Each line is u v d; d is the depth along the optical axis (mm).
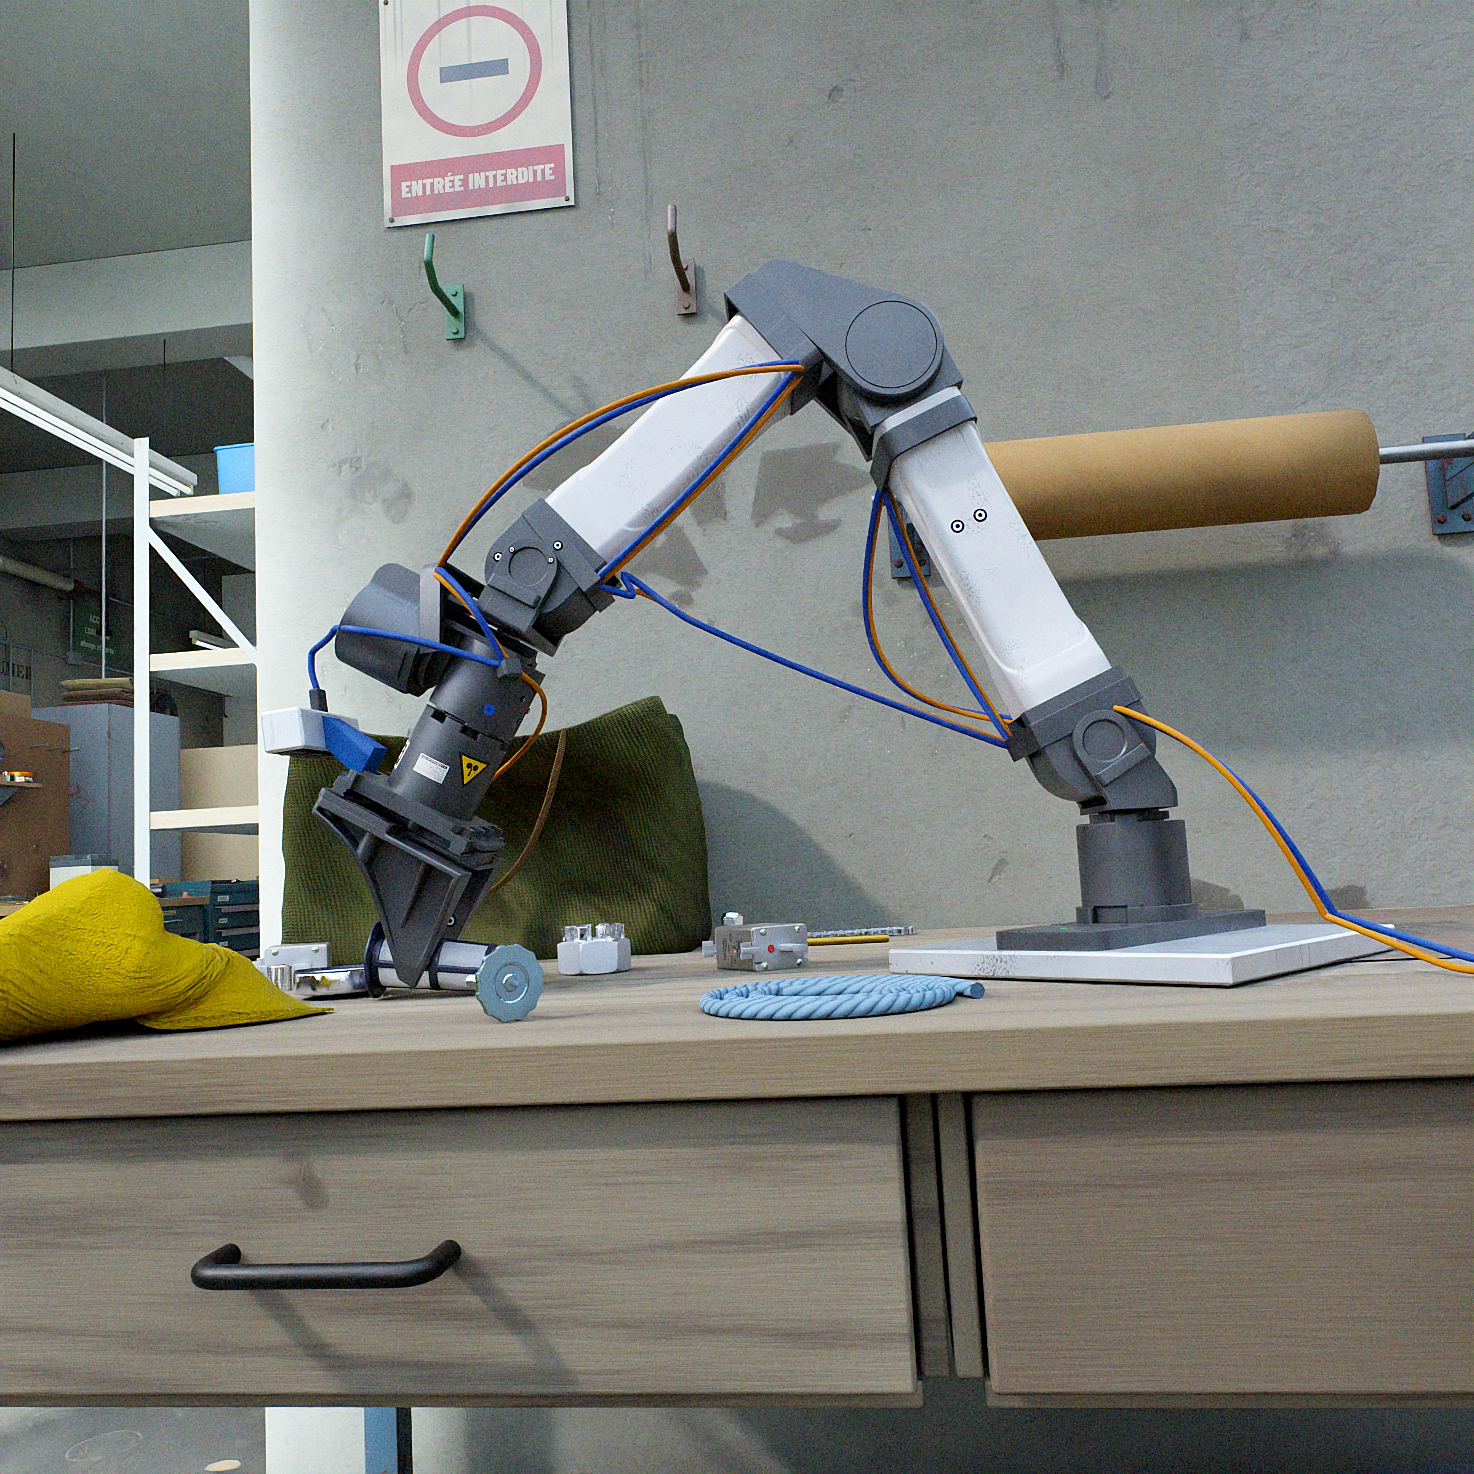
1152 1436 1164
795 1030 513
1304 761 1206
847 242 1316
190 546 9886
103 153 4654
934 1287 521
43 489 7942
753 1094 504
